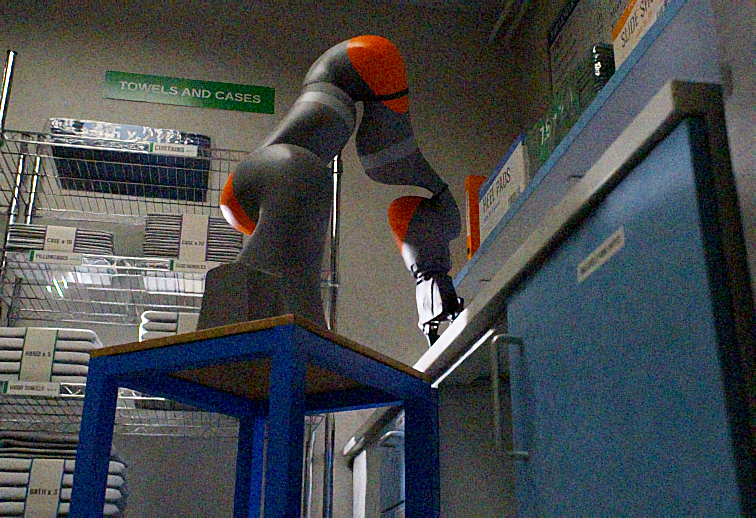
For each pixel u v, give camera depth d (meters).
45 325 2.713
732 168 0.794
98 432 1.477
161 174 2.580
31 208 2.771
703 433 0.740
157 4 3.187
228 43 3.180
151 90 3.057
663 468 0.801
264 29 3.227
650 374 0.837
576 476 0.989
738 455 0.699
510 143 3.231
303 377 1.335
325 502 2.145
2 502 2.062
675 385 0.790
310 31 3.258
